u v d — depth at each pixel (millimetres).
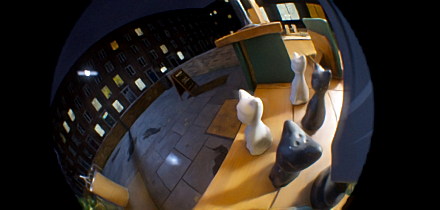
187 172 1186
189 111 2421
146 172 1471
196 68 4471
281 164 54
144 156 1898
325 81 64
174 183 1109
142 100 5226
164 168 1396
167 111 3165
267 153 143
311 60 241
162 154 1686
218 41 234
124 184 1386
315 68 82
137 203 908
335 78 127
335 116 94
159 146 1924
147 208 819
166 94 5158
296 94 159
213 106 2090
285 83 237
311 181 66
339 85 108
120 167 2024
